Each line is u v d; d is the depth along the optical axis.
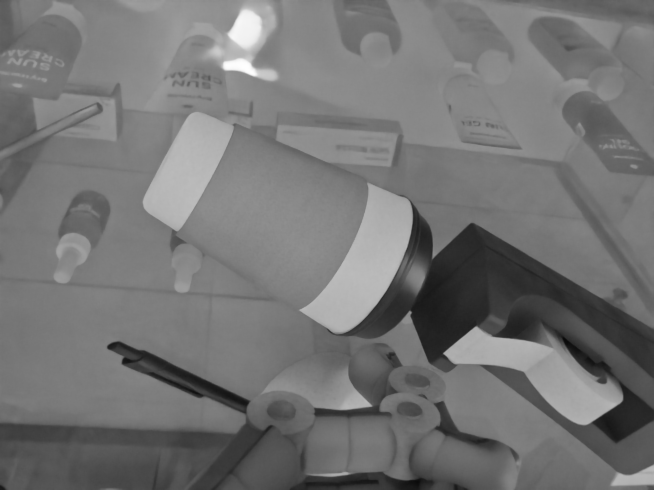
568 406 0.292
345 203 0.237
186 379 0.345
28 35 0.409
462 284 0.276
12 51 0.396
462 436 0.136
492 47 0.587
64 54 0.409
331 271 0.235
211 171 0.225
